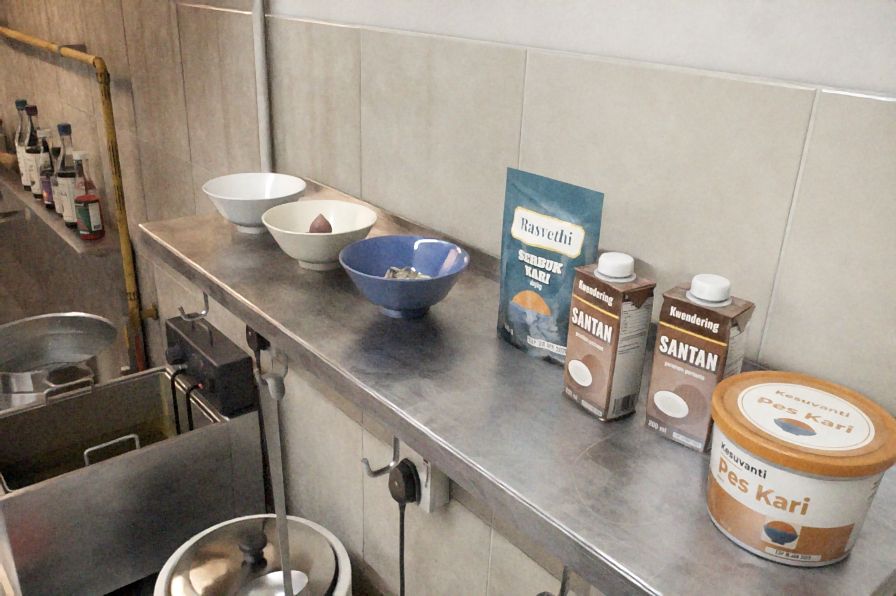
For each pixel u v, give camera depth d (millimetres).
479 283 880
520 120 805
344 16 1016
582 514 509
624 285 578
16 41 2395
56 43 2061
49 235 2413
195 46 1384
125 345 2010
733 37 612
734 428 460
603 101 716
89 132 2010
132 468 1252
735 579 458
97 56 1663
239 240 989
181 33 1419
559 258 674
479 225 892
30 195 2276
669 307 564
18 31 2347
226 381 1331
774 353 639
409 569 1206
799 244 602
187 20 1386
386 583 1278
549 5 747
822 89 563
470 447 576
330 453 1331
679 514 512
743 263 643
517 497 529
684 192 671
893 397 572
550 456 569
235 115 1321
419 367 689
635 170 706
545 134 781
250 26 1209
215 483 1367
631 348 594
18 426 1363
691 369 564
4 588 1328
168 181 1642
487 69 825
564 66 743
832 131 563
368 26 976
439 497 1052
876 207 552
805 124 578
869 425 470
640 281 585
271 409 836
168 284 1794
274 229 855
